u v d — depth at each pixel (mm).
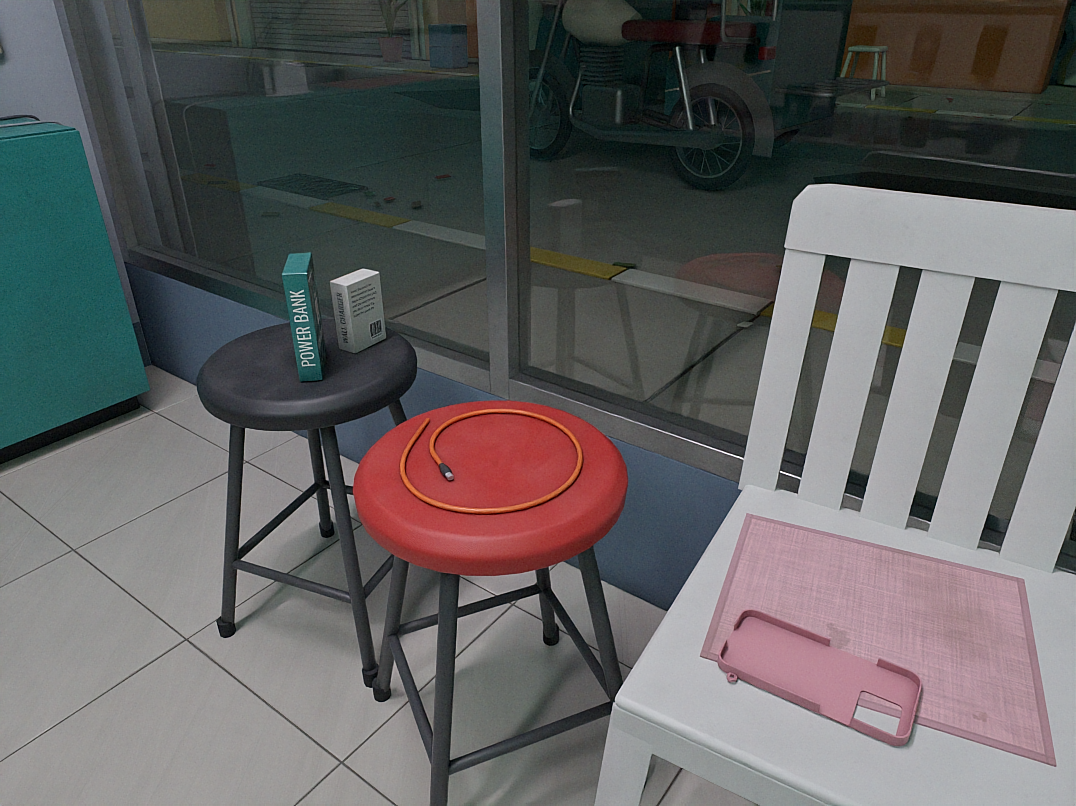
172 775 1101
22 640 1328
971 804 591
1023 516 823
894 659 715
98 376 1873
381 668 1174
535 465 900
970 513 848
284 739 1153
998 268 779
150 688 1237
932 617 762
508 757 1125
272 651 1305
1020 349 789
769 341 915
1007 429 811
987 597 787
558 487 864
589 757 1125
